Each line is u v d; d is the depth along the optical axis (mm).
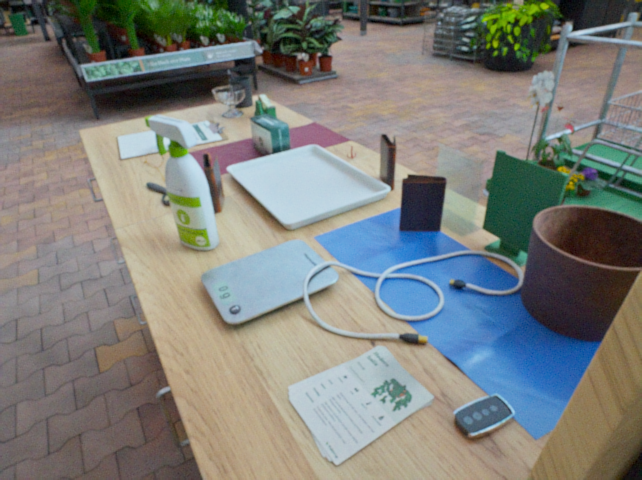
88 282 2286
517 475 450
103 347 1885
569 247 683
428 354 591
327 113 4572
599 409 189
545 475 215
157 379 1724
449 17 6613
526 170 687
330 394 541
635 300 171
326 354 600
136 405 1626
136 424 1558
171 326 661
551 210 646
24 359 1849
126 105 5236
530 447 474
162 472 1405
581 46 6897
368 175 1024
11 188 3348
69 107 5286
